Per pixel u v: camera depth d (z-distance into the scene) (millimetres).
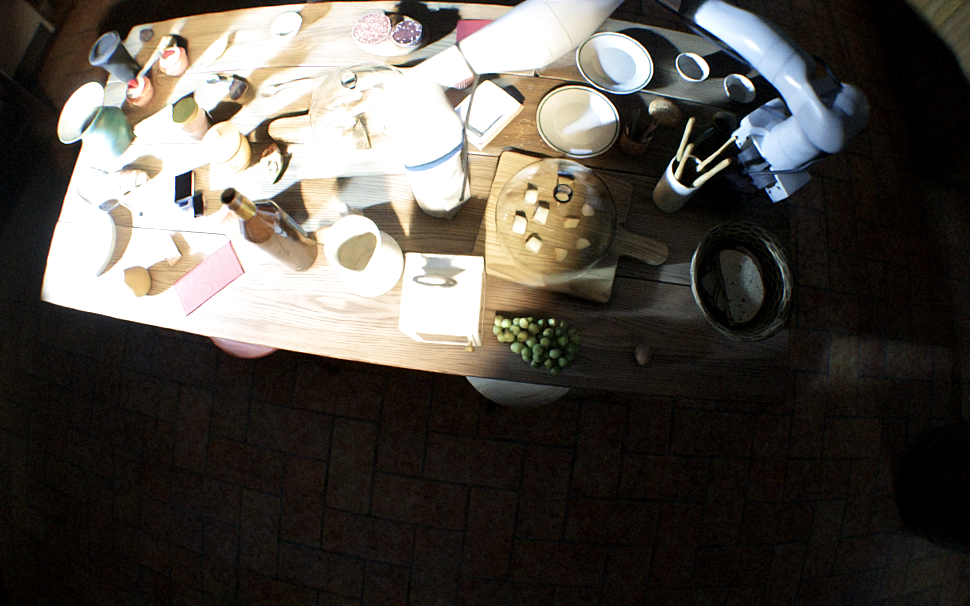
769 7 1950
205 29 1081
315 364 1680
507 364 913
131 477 1601
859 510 1530
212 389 1667
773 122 700
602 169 983
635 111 1003
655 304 928
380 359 918
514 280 922
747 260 882
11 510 1554
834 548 1507
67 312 1730
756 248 913
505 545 1558
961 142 1402
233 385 1667
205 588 1521
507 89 1016
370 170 964
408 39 1017
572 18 606
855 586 1468
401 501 1590
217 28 1079
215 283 947
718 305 882
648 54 1013
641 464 1599
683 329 919
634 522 1563
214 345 1696
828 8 1963
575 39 630
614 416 1631
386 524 1576
